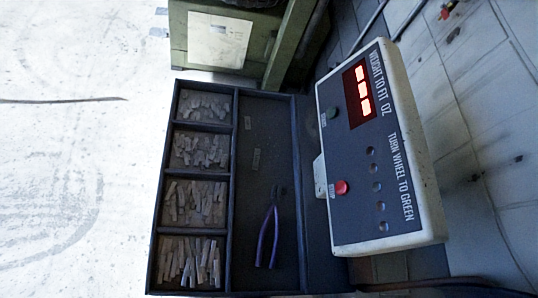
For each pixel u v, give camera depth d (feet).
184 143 2.861
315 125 3.257
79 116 5.762
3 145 5.190
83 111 5.830
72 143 5.492
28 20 6.442
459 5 2.839
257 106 3.326
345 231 2.051
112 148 5.667
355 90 2.309
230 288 2.338
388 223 1.796
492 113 2.408
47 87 5.850
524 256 2.115
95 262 4.730
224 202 2.741
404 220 1.714
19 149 5.207
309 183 2.923
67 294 4.460
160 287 2.301
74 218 4.936
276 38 5.759
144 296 4.708
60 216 4.889
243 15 5.532
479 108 2.544
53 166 5.214
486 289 2.057
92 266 4.692
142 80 6.496
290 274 2.618
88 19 6.864
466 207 2.591
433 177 1.832
